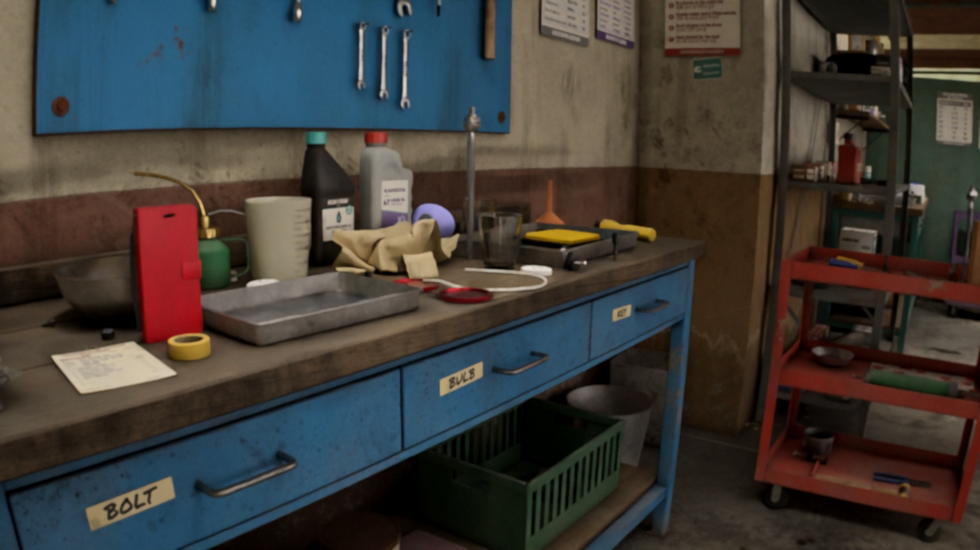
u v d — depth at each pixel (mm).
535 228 1786
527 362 1180
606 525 1665
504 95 1926
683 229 2633
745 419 2691
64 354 721
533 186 2135
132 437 598
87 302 825
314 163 1278
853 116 3640
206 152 1238
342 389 844
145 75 1092
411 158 1689
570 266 1304
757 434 2618
